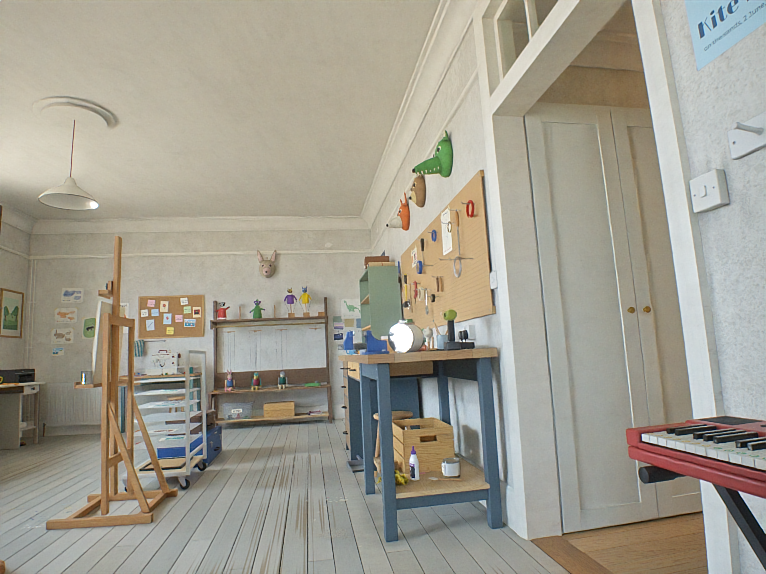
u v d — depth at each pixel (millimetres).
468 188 2835
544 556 1997
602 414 2335
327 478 3517
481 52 2569
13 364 6026
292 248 7093
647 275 2484
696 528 2151
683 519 2275
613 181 2537
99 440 5675
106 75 3308
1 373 5234
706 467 767
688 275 1198
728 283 1106
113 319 2910
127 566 2070
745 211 1053
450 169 3215
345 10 2831
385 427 2338
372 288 4957
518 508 2246
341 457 4225
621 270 2463
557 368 2324
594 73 3250
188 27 2886
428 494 2322
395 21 2954
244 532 2468
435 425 3115
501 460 2504
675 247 1251
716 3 1095
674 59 1243
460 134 3022
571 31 1818
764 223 1007
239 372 6636
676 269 1252
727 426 894
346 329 7041
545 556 1996
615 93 3253
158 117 3949
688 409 2417
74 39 2900
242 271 6924
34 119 3816
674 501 2321
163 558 2154
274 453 4535
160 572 2005
